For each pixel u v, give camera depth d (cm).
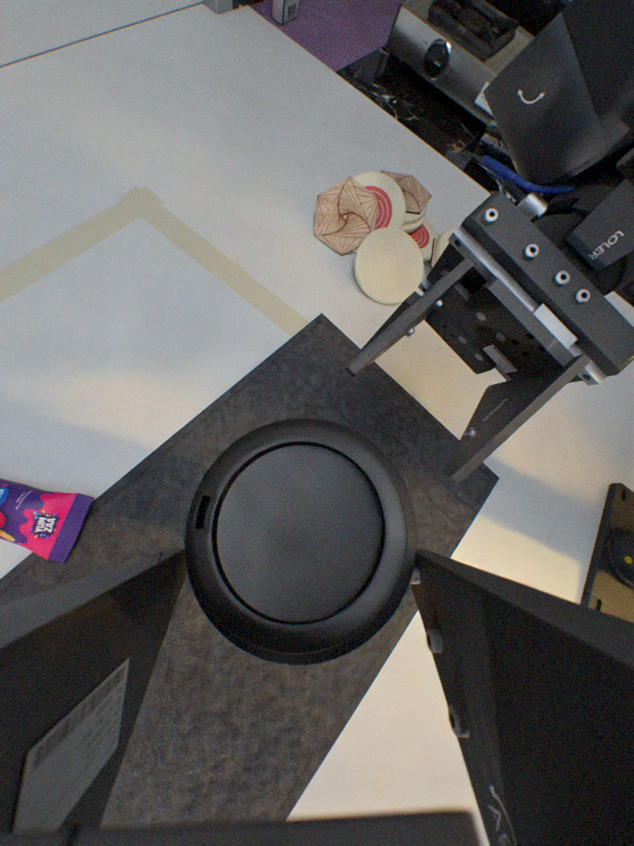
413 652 32.7
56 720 5.3
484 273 15.6
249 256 42.8
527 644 5.9
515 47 76.5
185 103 48.7
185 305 38.6
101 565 28.7
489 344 18.5
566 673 5.0
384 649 31.8
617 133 14.3
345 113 56.7
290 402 37.4
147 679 8.7
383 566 10.1
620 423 49.0
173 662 27.7
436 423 41.0
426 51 72.6
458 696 8.2
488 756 6.9
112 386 33.9
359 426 38.5
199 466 33.1
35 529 26.8
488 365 19.6
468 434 16.0
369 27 83.2
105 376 34.0
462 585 8.2
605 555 40.1
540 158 16.3
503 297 14.7
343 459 12.1
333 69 73.9
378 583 9.9
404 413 40.4
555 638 5.2
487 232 14.4
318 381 39.1
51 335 34.1
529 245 14.0
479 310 16.4
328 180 50.6
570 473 44.0
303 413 37.4
